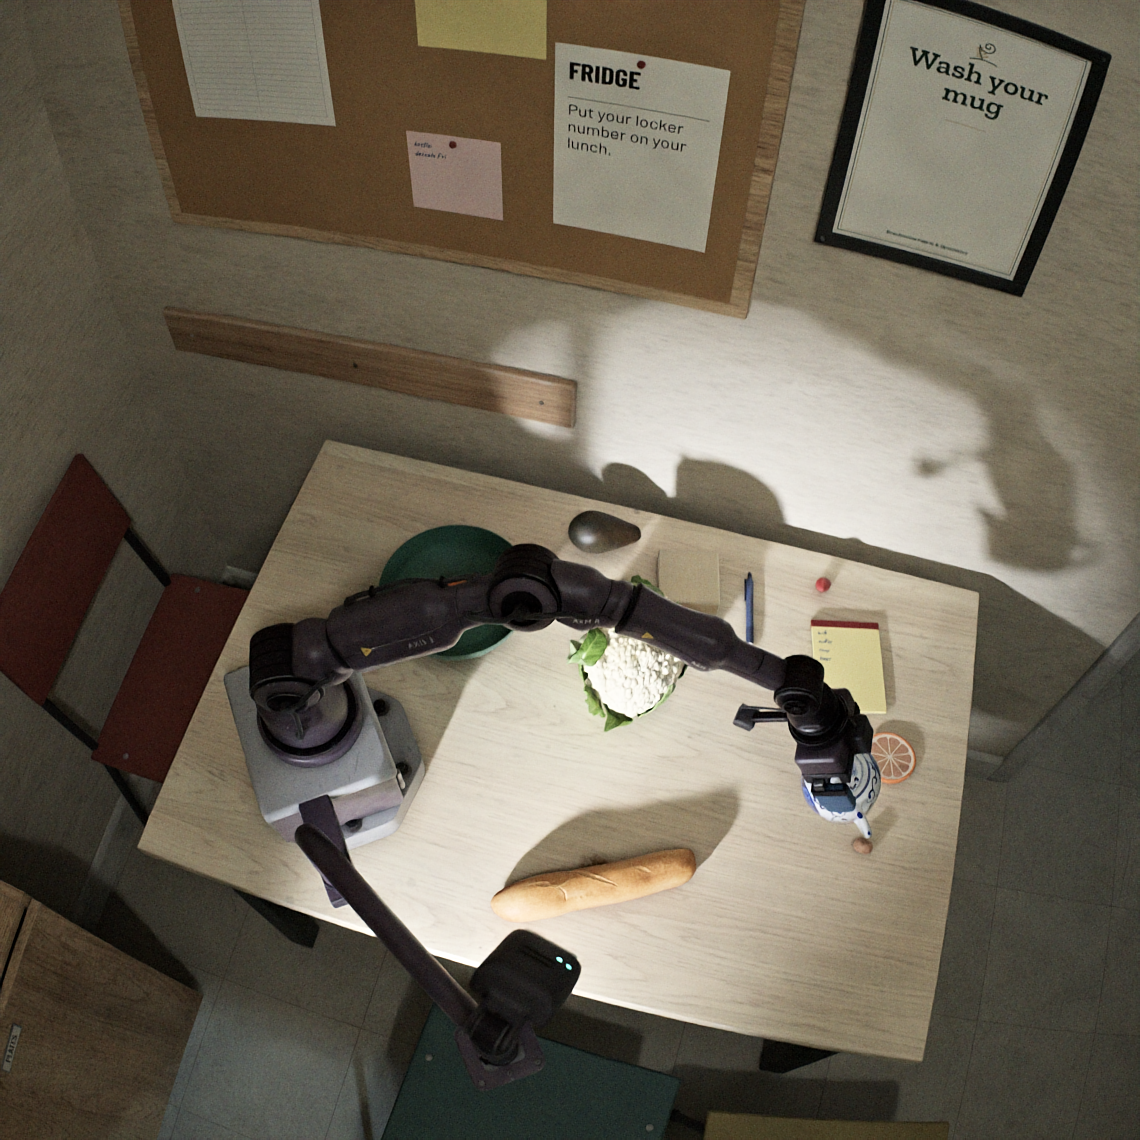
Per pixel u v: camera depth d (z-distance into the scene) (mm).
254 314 1526
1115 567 1474
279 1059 1817
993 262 1088
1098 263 1041
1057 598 1583
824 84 971
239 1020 1854
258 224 1337
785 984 1236
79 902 1862
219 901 1984
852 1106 1792
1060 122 902
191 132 1210
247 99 1146
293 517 1595
